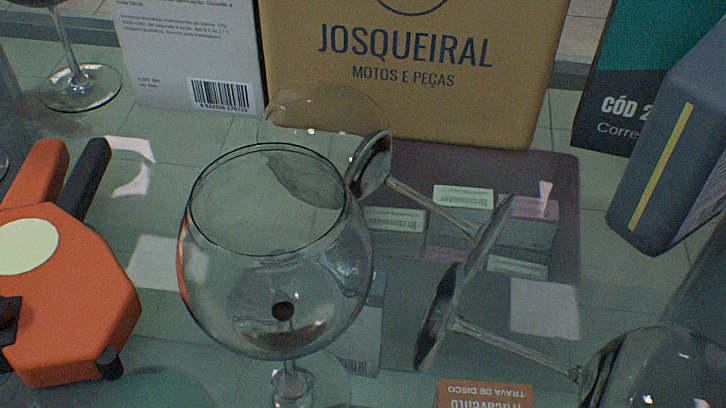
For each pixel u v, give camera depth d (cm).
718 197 57.5
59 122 70.1
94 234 55.9
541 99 62.9
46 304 51.0
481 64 60.8
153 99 71.0
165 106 71.5
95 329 49.6
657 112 51.3
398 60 61.7
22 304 50.9
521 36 58.3
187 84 68.8
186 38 64.6
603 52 60.3
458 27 58.4
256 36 63.4
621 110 63.9
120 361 49.7
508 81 61.8
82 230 56.1
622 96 62.8
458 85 62.9
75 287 52.1
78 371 49.1
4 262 53.4
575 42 242.9
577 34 246.3
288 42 62.0
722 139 48.5
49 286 52.1
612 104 63.8
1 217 56.8
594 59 64.3
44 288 52.0
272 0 58.8
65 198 59.3
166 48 65.8
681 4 55.1
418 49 60.5
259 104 69.4
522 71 60.8
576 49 240.0
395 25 59.1
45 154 62.7
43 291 51.8
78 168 62.0
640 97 62.3
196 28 63.6
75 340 48.9
